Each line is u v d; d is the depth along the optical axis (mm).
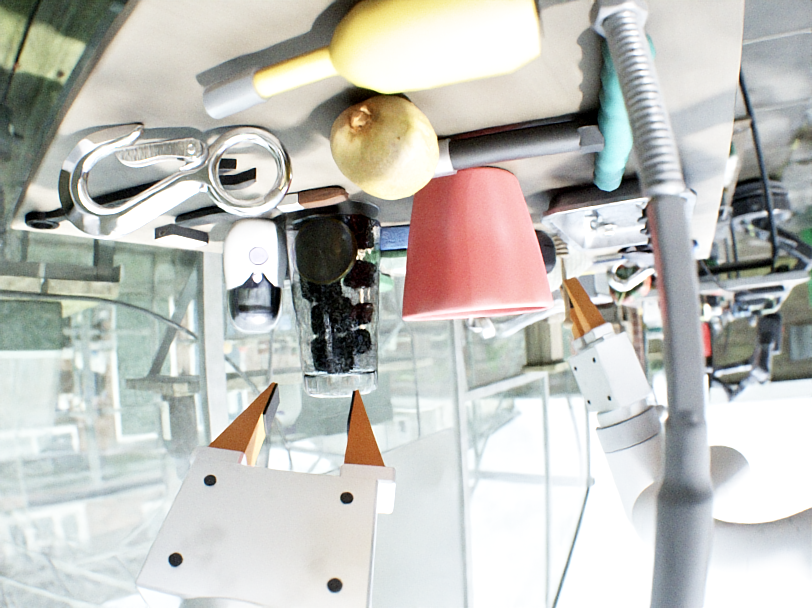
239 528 164
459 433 1016
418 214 302
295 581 145
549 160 283
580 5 133
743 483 346
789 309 5594
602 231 460
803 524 239
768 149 1917
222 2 122
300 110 202
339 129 186
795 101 1396
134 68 147
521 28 111
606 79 161
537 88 193
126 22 122
